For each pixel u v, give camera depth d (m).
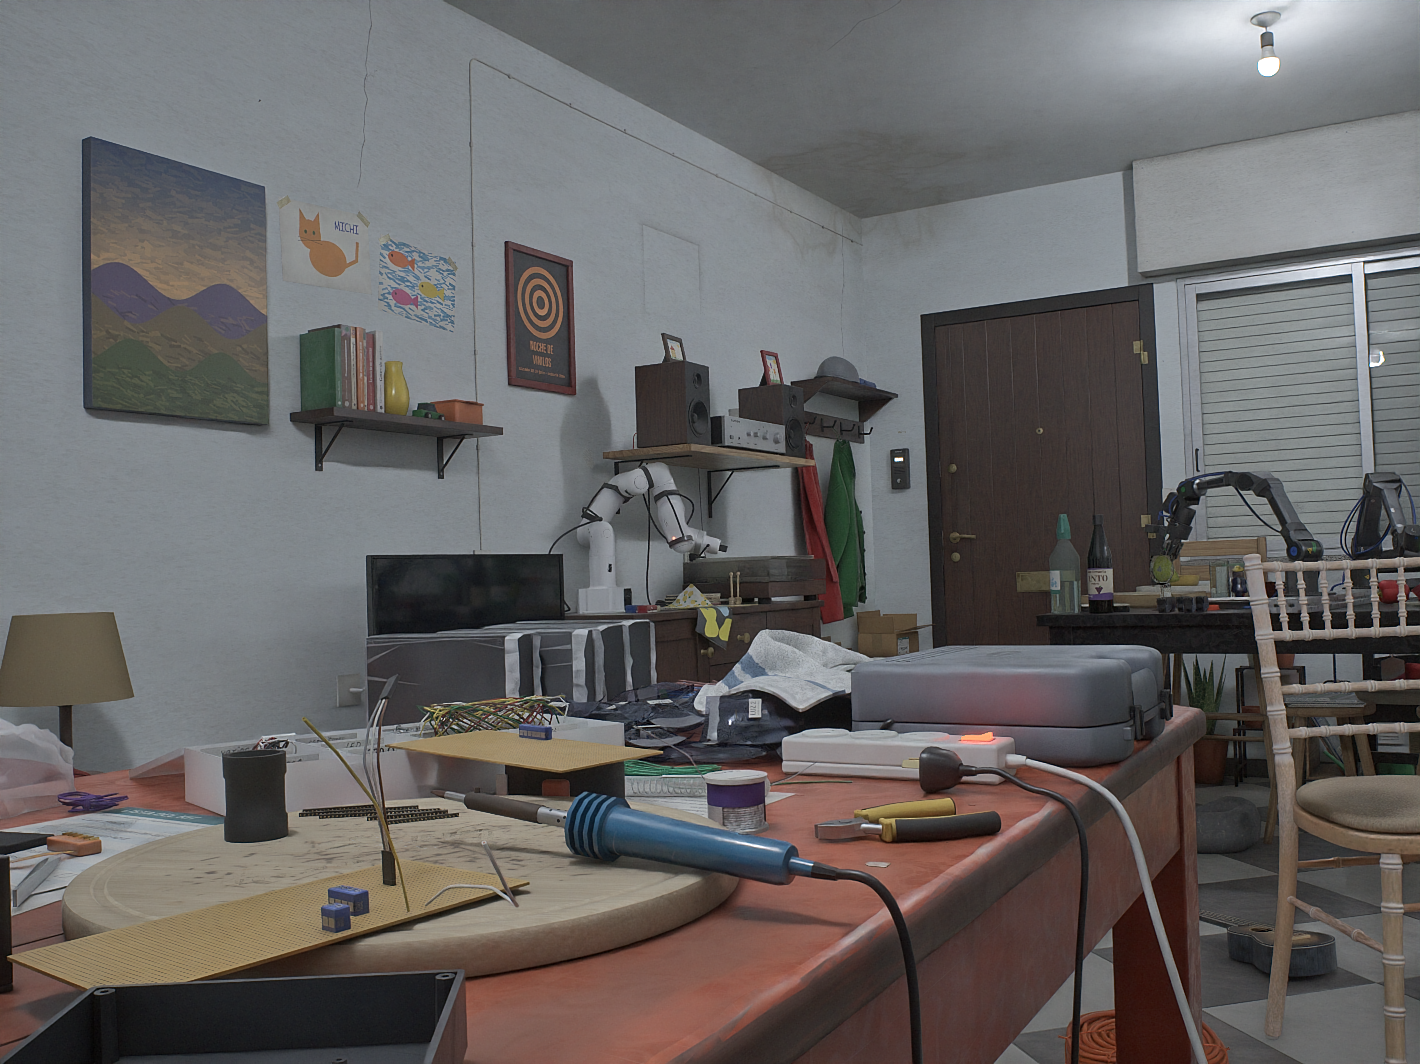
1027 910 0.870
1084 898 0.882
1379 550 4.079
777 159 5.202
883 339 6.065
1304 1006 2.515
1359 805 2.094
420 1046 0.439
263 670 3.030
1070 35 4.042
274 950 0.507
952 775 0.939
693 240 4.798
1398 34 4.075
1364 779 2.290
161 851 0.721
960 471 5.860
